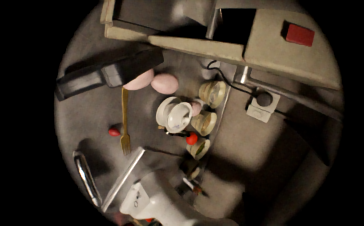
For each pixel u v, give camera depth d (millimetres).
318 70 93
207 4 213
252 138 542
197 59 445
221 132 638
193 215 369
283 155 470
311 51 94
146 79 266
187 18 284
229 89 560
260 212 506
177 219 351
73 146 241
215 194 731
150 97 359
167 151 522
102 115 274
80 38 187
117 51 249
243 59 144
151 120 394
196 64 451
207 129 612
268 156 508
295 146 439
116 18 189
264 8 109
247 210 511
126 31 222
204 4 208
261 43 119
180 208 380
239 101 554
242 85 535
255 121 524
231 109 584
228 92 565
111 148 322
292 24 92
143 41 255
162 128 446
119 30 212
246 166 579
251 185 575
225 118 611
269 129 492
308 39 90
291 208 281
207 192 771
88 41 201
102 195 344
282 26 104
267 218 419
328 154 247
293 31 93
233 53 148
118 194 378
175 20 274
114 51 244
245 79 276
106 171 332
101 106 266
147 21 230
